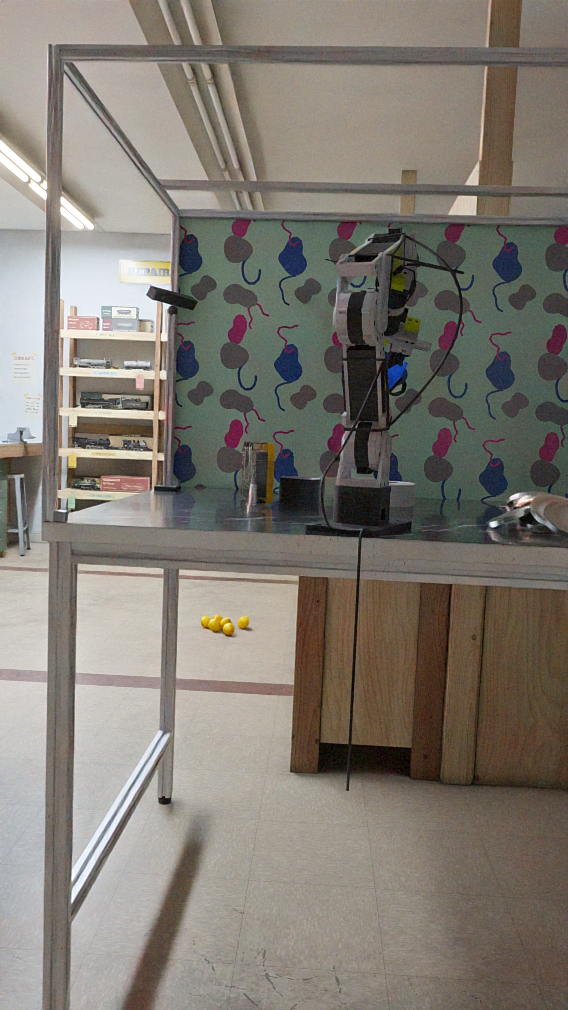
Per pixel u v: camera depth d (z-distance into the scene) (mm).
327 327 2192
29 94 4095
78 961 1611
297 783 2472
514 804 2390
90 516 1429
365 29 3300
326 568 1313
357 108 4100
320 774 2544
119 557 1337
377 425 1391
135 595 5124
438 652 2494
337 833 2172
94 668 3553
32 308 7028
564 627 2461
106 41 3495
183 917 1771
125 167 5188
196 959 1632
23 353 7067
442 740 2522
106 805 2277
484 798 2422
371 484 1370
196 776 2492
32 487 7169
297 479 1896
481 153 2340
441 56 1219
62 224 6316
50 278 1296
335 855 2058
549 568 1284
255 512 1621
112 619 4465
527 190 1912
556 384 2161
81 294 6997
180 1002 1508
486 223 2123
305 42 3431
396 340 1611
